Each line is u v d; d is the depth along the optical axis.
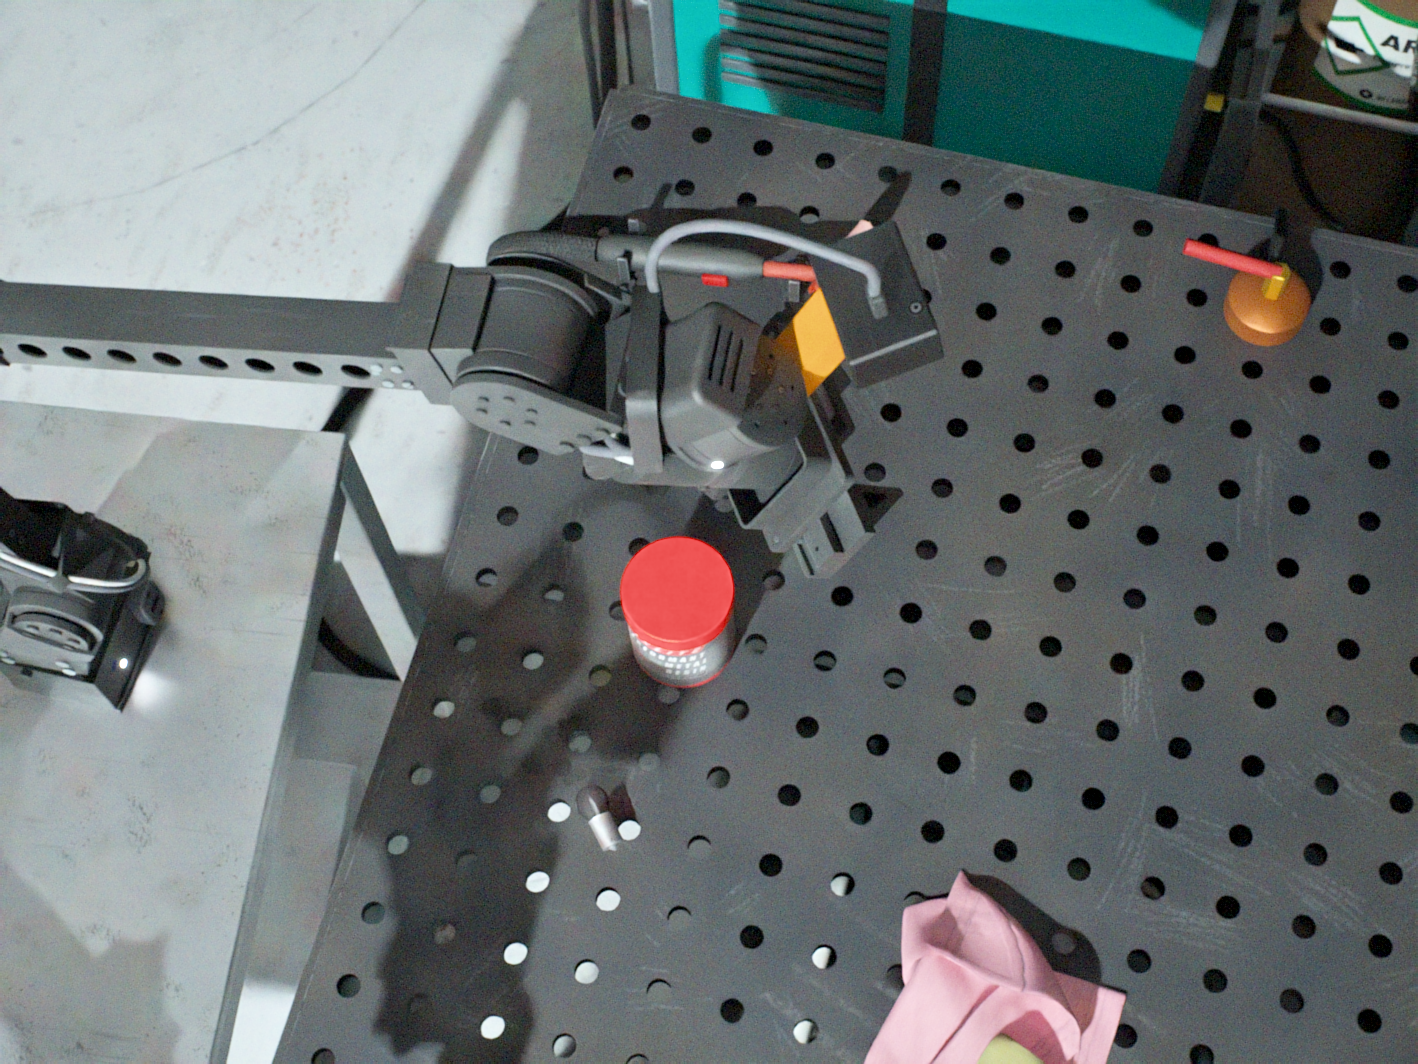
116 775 1.607
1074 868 1.855
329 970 1.391
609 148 1.646
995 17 1.841
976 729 1.442
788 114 2.059
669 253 1.568
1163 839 1.406
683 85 2.063
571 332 1.023
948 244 1.599
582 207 1.624
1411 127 1.835
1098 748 1.433
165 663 1.643
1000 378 1.551
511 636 1.482
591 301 1.035
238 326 1.063
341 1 2.829
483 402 1.015
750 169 1.633
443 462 2.543
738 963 1.383
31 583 1.450
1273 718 1.437
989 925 1.370
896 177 1.636
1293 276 1.544
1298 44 1.927
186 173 2.726
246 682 1.634
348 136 2.740
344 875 1.417
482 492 1.529
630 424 1.005
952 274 1.588
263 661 1.641
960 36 1.878
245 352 1.058
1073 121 1.945
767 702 1.455
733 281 1.564
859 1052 1.356
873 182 1.624
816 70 1.974
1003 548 1.496
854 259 0.970
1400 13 1.776
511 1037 1.369
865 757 1.437
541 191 2.695
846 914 1.393
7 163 2.743
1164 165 1.968
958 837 1.412
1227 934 1.379
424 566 2.488
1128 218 1.602
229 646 1.647
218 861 1.577
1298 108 1.850
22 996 1.541
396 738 1.455
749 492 1.139
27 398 2.600
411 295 1.028
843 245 1.027
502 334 1.008
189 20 2.826
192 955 1.549
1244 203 2.160
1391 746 1.426
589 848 1.418
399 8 2.821
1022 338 1.564
